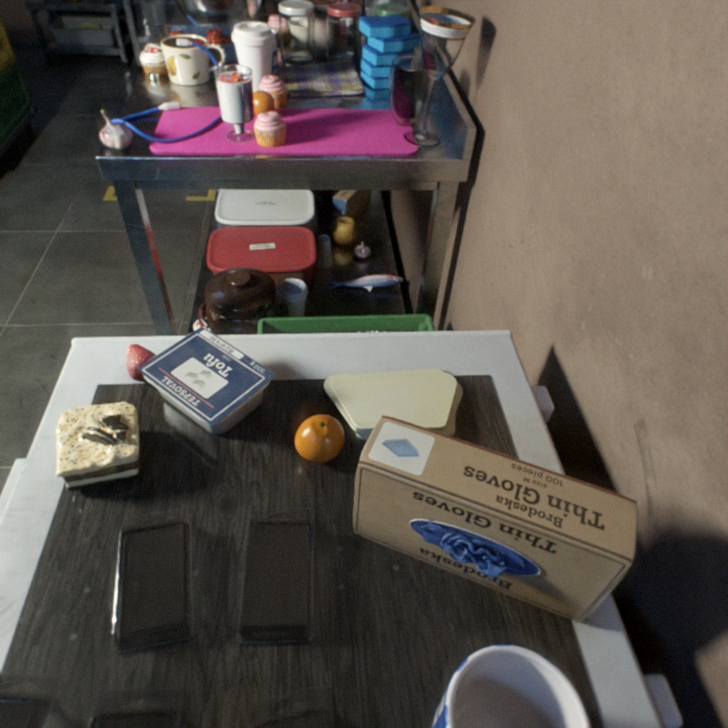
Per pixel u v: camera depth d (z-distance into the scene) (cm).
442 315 144.1
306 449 56.7
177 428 62.0
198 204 258.5
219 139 109.3
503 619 49.1
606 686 45.8
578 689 45.5
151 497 55.9
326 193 224.5
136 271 221.5
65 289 211.9
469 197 117.4
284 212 189.2
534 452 62.0
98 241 234.6
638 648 59.1
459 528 46.0
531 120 84.1
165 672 45.0
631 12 57.7
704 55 47.3
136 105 119.8
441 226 120.3
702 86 47.6
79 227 241.2
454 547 47.6
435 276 129.7
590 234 67.2
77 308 204.7
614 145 61.5
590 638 48.4
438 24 95.3
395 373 68.4
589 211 67.3
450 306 135.6
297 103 124.4
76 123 312.5
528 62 84.7
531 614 49.5
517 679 41.3
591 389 67.8
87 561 51.1
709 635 48.3
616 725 43.9
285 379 68.0
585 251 68.5
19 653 45.5
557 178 75.8
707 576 48.4
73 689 43.9
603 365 64.9
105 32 364.0
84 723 42.4
